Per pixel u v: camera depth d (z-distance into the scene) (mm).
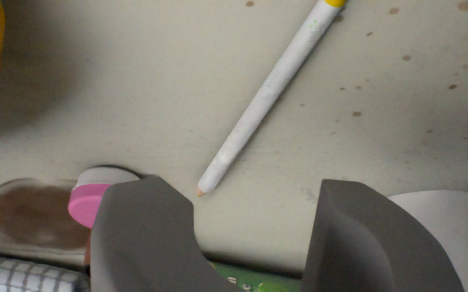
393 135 330
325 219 207
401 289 158
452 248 346
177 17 276
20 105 334
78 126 345
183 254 164
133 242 169
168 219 181
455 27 266
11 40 294
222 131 339
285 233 422
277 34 279
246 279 437
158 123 337
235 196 390
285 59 281
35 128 350
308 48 272
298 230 418
